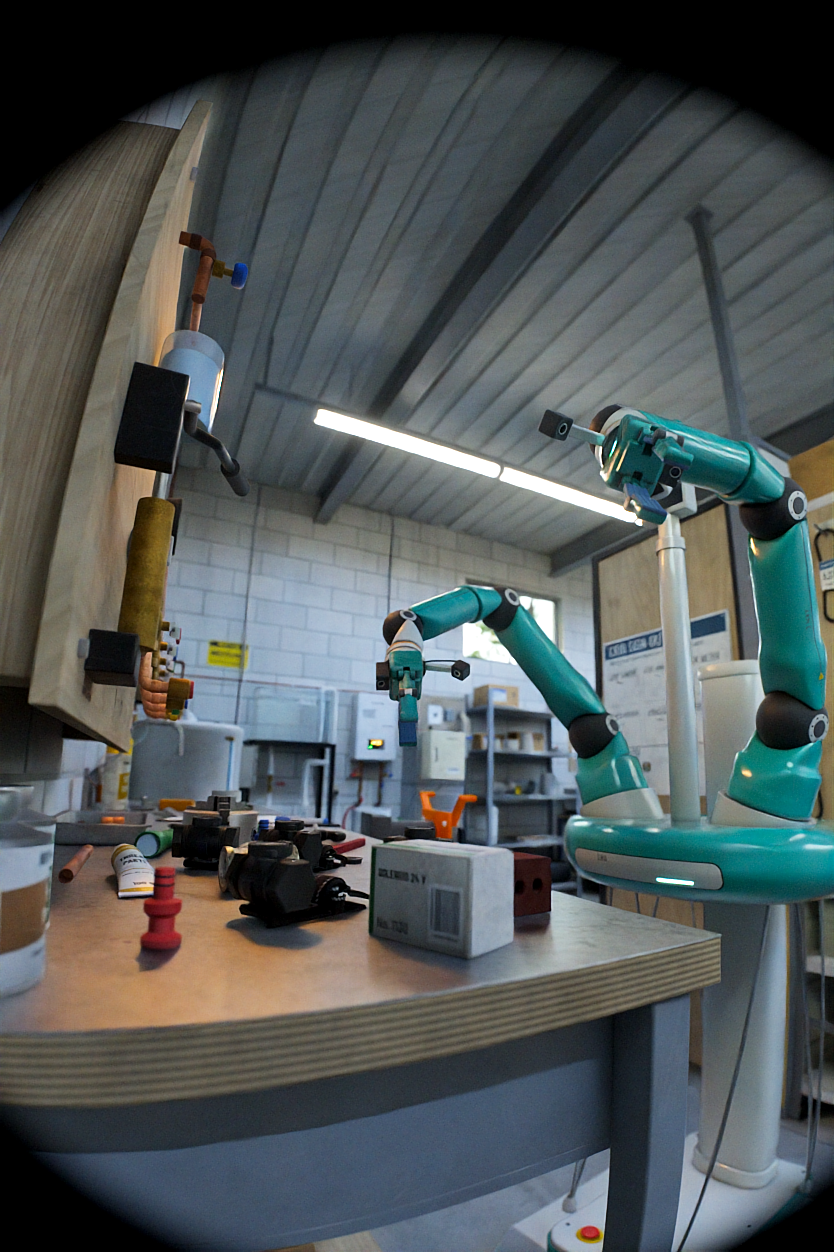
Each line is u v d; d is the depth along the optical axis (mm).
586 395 3421
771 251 2280
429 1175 344
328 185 2091
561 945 414
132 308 389
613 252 2388
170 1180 273
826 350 2880
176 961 343
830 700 1554
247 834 919
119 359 380
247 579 4388
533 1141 384
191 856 687
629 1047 415
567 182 1843
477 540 5516
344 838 1044
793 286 2482
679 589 1038
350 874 707
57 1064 223
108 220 416
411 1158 341
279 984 317
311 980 327
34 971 276
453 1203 348
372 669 4769
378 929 427
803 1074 1517
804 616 773
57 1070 223
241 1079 260
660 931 451
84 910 446
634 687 2242
